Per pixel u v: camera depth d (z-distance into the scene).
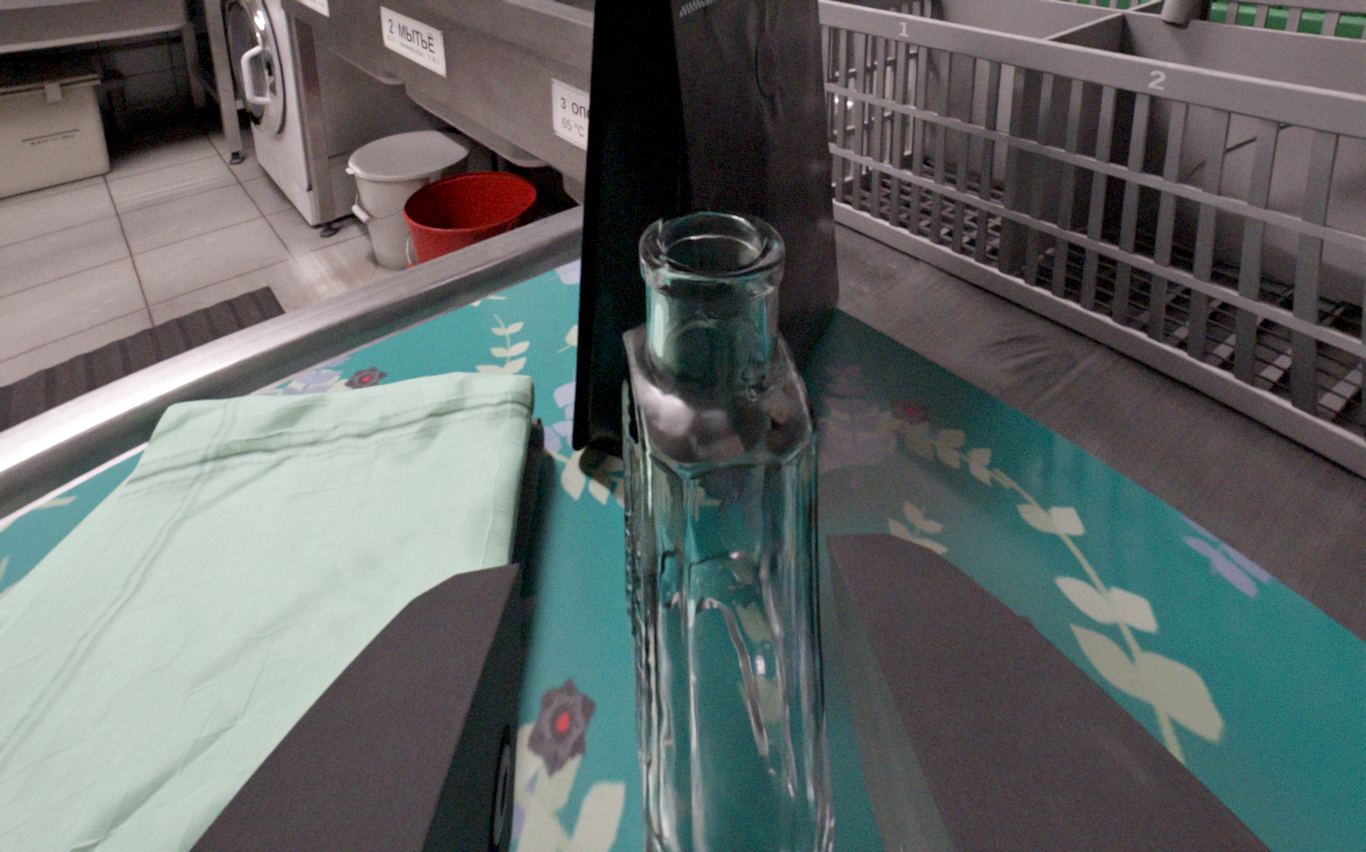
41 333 1.817
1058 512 0.254
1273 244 0.374
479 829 0.107
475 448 0.241
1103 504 0.258
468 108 1.175
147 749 0.197
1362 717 0.226
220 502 0.243
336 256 2.049
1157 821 0.089
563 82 0.941
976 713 0.095
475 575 0.127
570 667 0.211
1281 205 0.369
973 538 0.243
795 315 0.297
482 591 0.122
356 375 0.316
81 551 0.239
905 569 0.118
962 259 0.377
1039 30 0.435
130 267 2.041
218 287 1.928
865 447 0.275
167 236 2.185
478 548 0.211
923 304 0.360
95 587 0.229
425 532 0.220
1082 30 0.374
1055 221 0.393
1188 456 0.283
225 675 0.203
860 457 0.270
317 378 0.315
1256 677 0.226
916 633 0.105
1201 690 0.220
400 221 1.921
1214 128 0.289
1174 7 0.380
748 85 0.258
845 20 0.407
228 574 0.223
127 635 0.216
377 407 0.263
